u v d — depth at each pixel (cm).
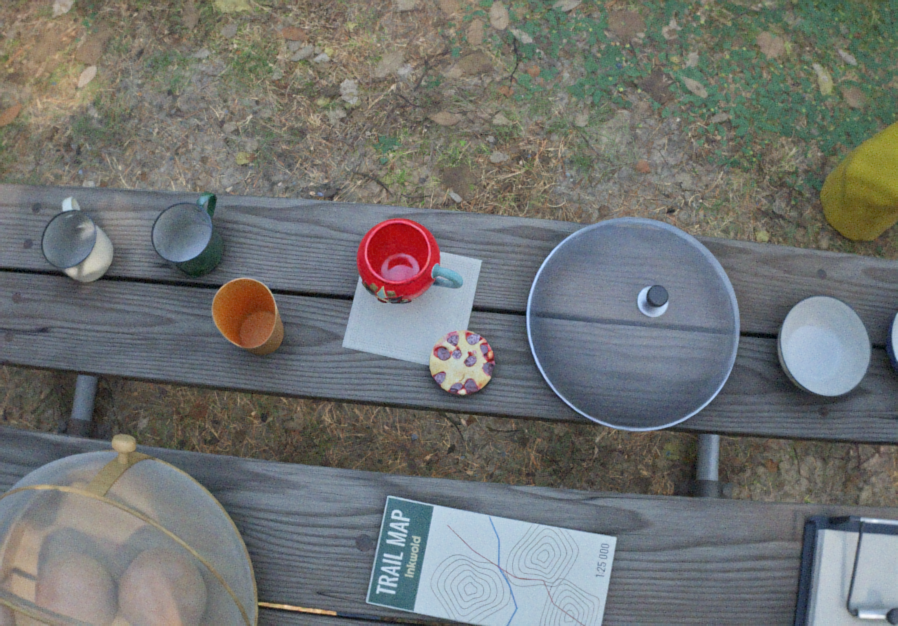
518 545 80.3
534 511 81.6
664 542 80.9
